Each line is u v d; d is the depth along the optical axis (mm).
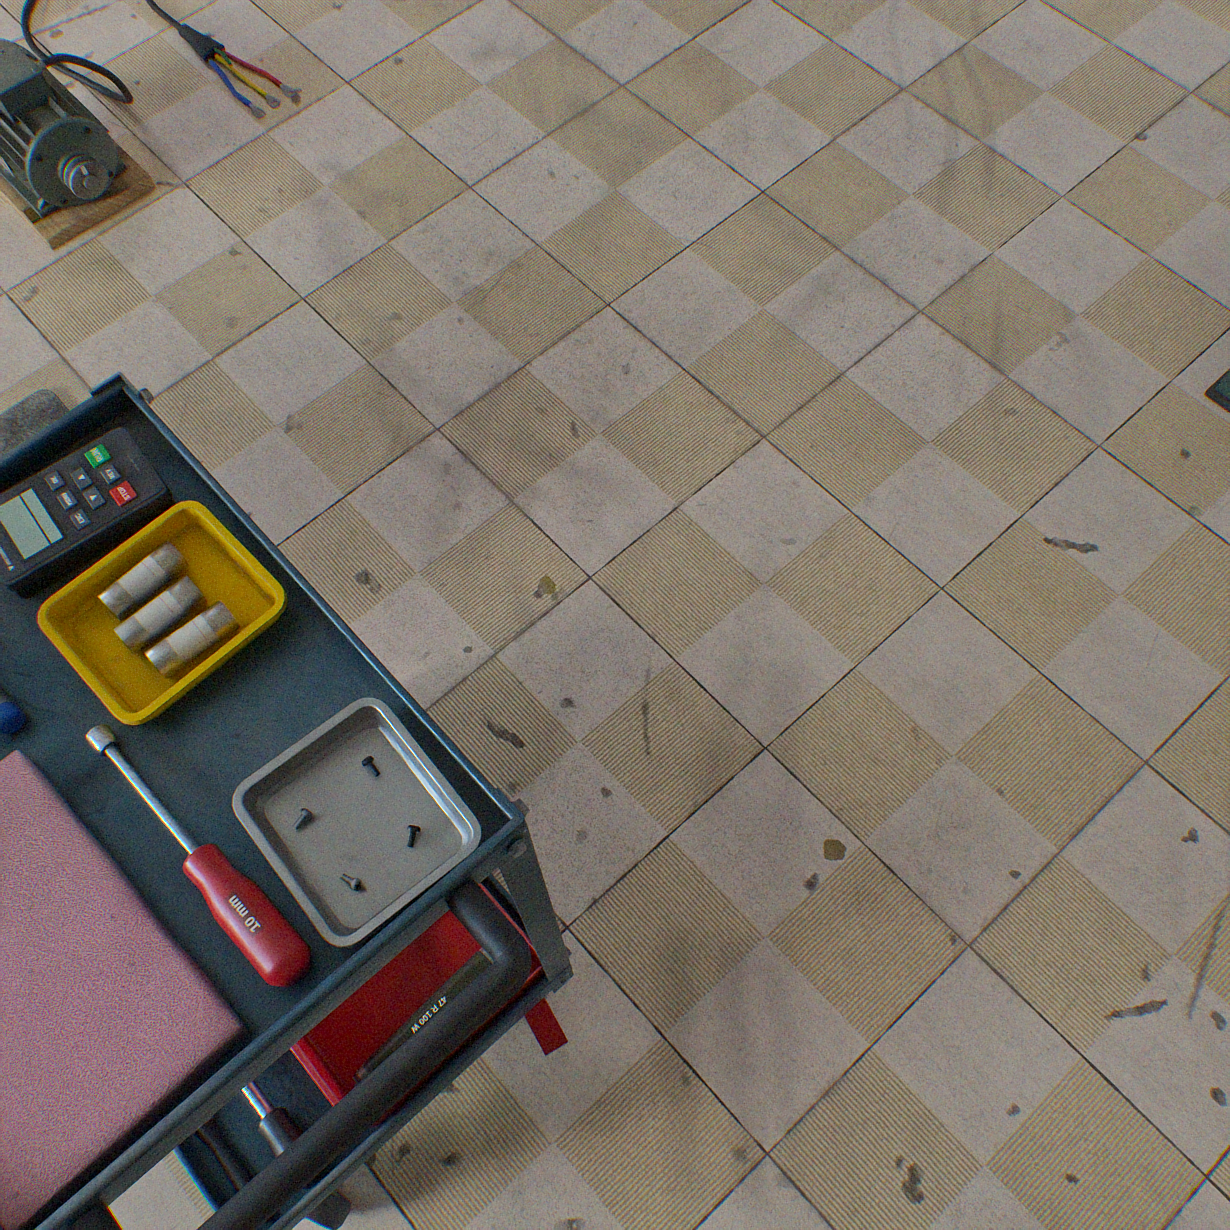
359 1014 1128
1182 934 1272
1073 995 1249
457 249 1709
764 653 1426
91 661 789
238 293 1686
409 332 1648
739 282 1669
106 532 814
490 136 1803
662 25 1896
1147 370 1585
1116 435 1543
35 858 720
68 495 820
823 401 1579
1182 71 1820
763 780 1358
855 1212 1168
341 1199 1142
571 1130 1207
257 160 1795
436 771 734
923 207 1718
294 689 782
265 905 697
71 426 848
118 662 791
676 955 1278
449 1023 667
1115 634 1423
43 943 697
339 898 719
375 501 1532
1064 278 1655
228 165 1793
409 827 728
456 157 1786
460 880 696
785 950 1277
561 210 1735
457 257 1703
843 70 1842
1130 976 1255
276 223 1740
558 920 1297
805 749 1373
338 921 713
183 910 722
